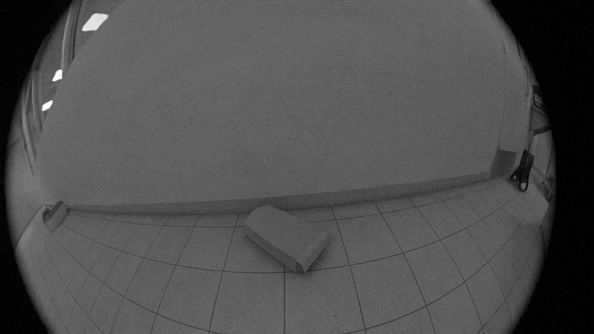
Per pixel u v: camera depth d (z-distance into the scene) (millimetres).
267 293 386
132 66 335
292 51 364
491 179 544
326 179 590
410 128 463
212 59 370
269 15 301
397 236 470
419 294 279
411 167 549
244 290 397
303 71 396
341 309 318
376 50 336
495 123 339
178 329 274
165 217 705
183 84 405
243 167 569
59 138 410
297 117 472
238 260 488
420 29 250
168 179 602
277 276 430
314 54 366
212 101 443
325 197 634
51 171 569
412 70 348
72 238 506
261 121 481
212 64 379
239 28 322
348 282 380
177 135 499
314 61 378
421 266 347
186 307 339
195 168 573
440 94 369
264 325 307
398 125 462
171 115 458
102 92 357
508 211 283
